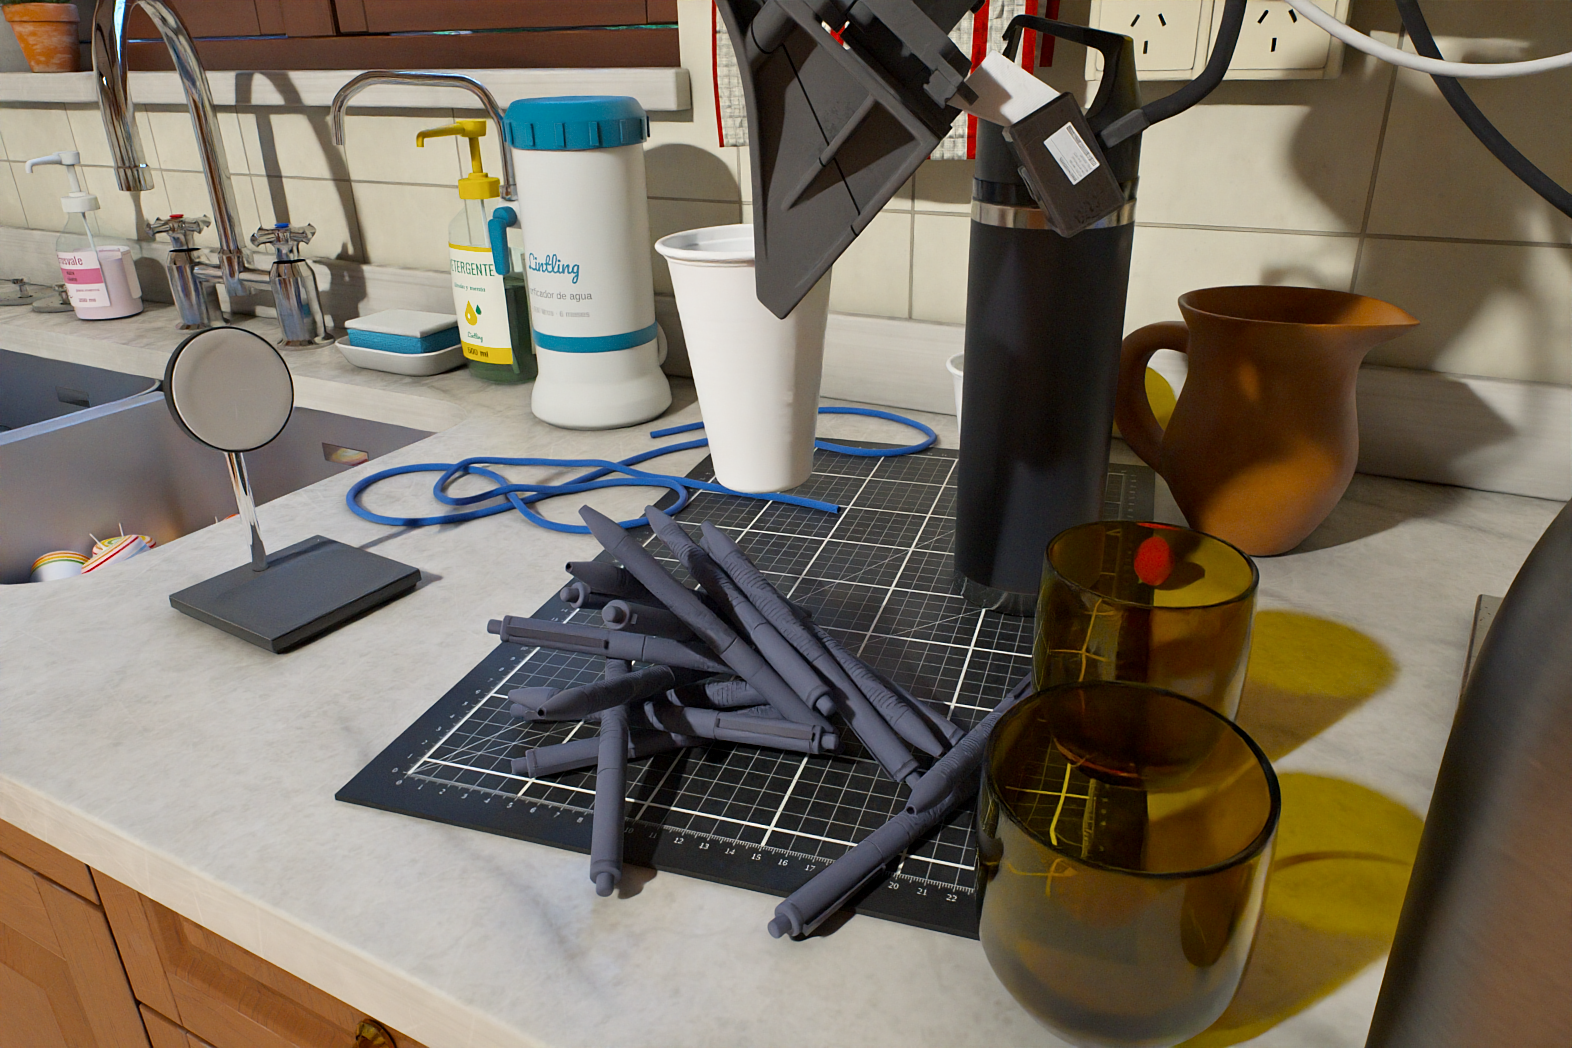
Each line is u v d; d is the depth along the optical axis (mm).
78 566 943
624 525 648
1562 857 190
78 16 1239
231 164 1152
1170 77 664
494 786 427
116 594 592
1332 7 611
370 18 1070
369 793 425
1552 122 611
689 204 900
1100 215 364
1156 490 697
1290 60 630
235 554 636
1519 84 612
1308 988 333
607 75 867
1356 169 664
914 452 759
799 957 348
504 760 442
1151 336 624
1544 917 195
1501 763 199
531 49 987
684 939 356
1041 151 360
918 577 585
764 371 396
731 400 404
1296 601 558
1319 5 614
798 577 588
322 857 396
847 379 873
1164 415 762
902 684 488
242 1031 527
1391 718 462
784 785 424
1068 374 488
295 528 669
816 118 347
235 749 458
